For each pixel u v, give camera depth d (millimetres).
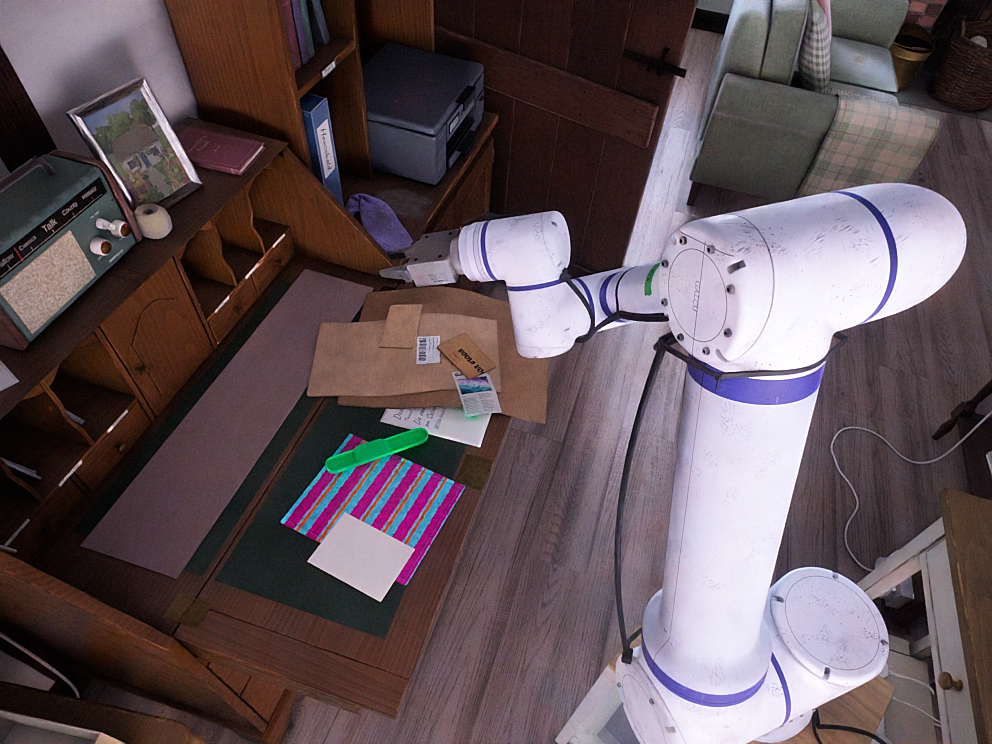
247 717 1362
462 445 1270
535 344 1049
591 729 1531
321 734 1607
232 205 1358
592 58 1851
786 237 479
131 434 1191
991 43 4023
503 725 1654
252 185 1456
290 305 1467
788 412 546
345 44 1486
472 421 1307
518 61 1956
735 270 474
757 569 657
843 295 496
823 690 843
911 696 1634
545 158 2164
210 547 1095
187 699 1409
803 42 2816
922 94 4188
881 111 2621
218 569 1073
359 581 1075
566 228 1046
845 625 860
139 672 1286
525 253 1002
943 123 3969
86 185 985
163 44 1294
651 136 1913
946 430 2319
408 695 1679
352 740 1604
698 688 740
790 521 2107
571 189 2192
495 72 2023
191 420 1250
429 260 1064
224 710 1359
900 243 505
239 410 1274
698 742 780
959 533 1219
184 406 1271
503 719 1663
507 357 1416
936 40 4646
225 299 1352
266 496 1164
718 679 734
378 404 1310
